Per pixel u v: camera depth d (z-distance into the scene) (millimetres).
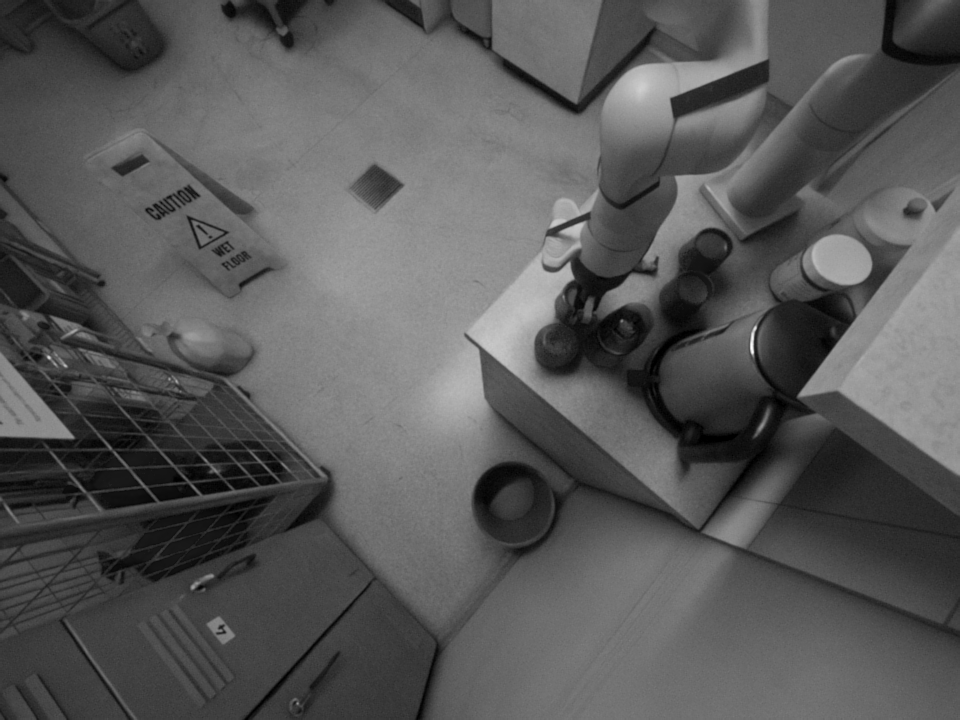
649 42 1826
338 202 1745
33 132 1930
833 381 182
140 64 1979
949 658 249
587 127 1764
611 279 437
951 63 378
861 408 173
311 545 1167
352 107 1860
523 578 1104
